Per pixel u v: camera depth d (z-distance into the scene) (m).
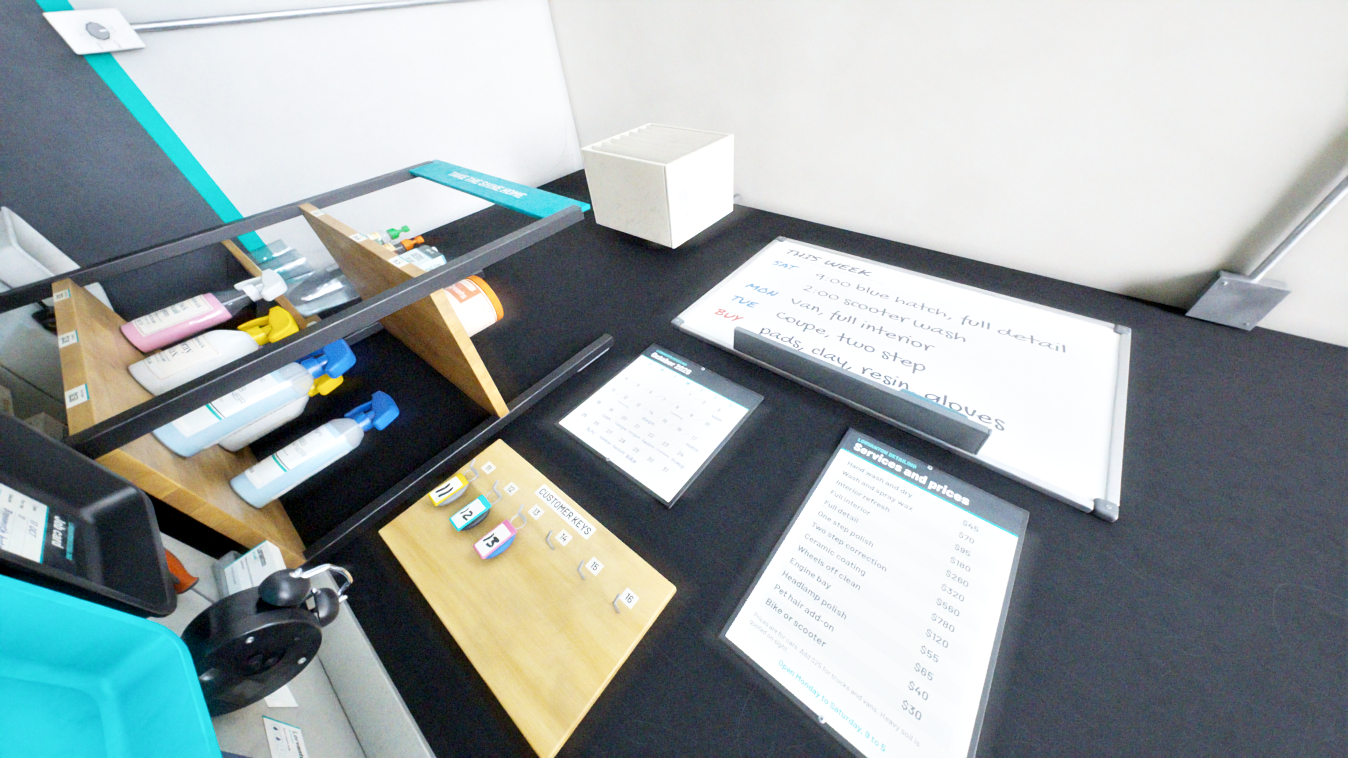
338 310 1.263
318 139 1.307
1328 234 0.824
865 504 0.696
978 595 0.587
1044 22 0.897
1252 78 0.779
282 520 0.711
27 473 0.371
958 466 0.743
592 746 0.502
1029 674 0.524
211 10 1.061
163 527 0.758
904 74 1.096
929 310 1.057
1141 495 0.683
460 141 1.620
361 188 1.011
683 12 1.360
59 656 0.277
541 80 1.771
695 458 0.784
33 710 0.254
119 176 1.050
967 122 1.071
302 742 0.427
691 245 1.421
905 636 0.557
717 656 0.560
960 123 1.081
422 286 0.641
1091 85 0.906
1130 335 0.959
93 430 0.447
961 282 1.157
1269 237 0.872
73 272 0.744
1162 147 0.893
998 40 0.955
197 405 0.495
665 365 0.979
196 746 0.279
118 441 0.456
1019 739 0.482
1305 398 0.801
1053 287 1.113
